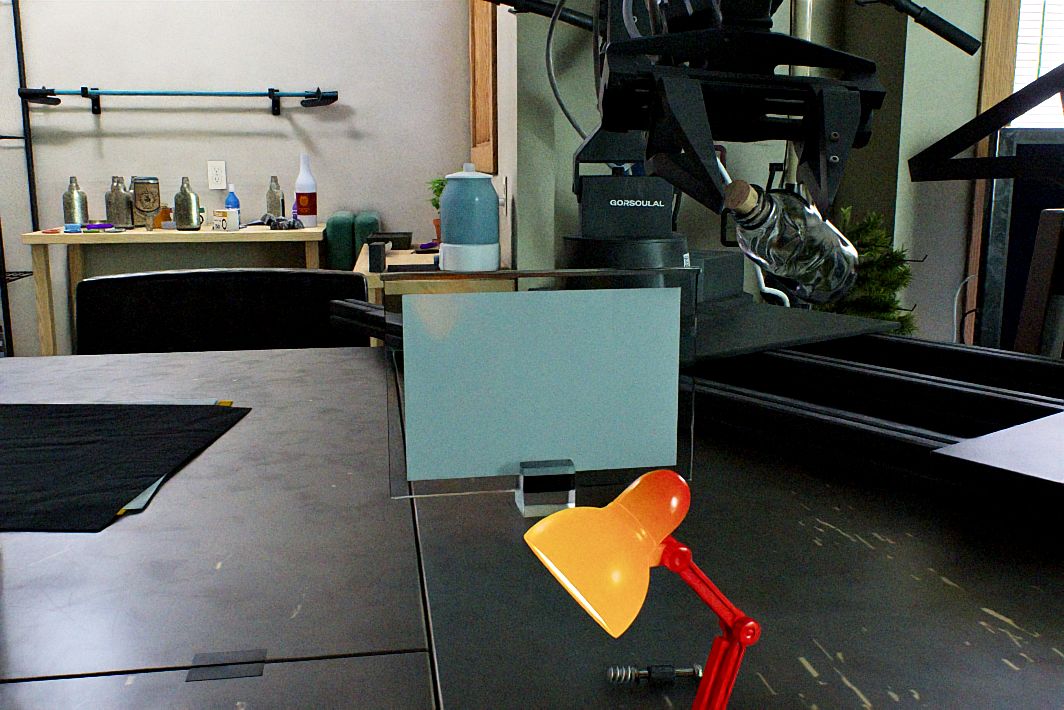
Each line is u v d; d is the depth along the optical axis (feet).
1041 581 1.534
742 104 1.871
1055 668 1.271
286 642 1.345
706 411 2.388
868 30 9.904
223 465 2.129
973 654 1.308
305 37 13.457
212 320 4.432
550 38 3.366
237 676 1.255
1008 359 2.754
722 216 9.412
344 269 12.555
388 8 13.526
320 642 1.345
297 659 1.303
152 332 4.382
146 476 2.021
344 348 3.457
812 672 1.263
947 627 1.383
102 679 1.250
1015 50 9.267
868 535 1.724
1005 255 8.533
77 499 1.884
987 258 8.531
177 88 13.366
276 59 13.460
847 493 1.942
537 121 8.881
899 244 9.522
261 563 1.610
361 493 1.948
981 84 9.304
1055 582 1.530
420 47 13.670
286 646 1.334
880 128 9.711
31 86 13.132
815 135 1.773
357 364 3.185
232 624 1.398
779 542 1.693
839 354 3.194
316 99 13.474
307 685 1.235
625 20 2.154
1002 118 1.442
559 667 1.276
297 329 4.474
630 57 1.796
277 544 1.690
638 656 1.304
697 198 1.638
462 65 13.784
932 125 9.353
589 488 1.975
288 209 13.831
